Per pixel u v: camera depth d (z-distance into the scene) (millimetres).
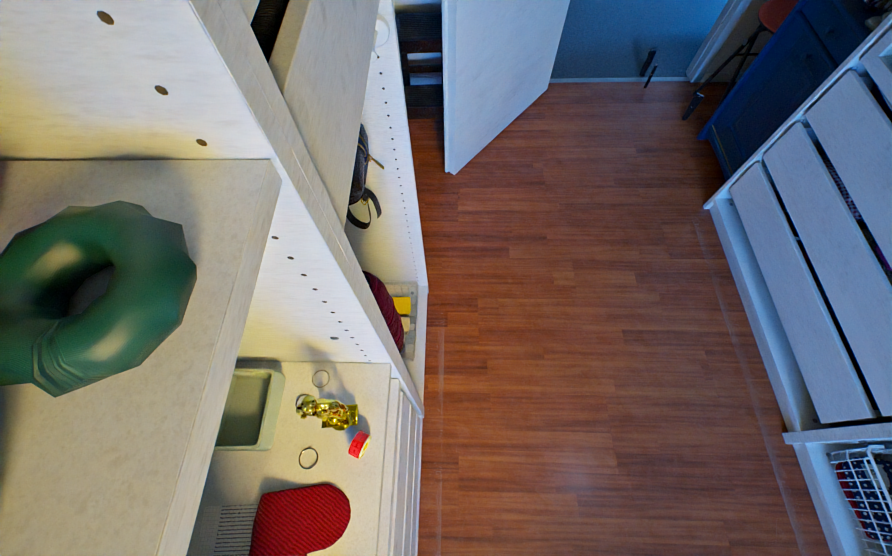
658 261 1658
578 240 1717
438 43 1677
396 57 684
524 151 1960
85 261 169
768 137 1535
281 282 365
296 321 466
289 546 517
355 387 628
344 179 390
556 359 1485
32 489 144
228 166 213
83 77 172
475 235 1746
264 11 318
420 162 1949
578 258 1677
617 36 2348
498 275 1653
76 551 135
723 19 1882
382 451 585
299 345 563
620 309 1567
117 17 148
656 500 1268
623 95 2118
